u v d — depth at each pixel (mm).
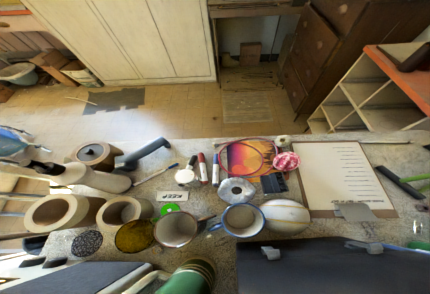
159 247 286
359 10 628
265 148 394
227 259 277
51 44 1667
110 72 1613
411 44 636
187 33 1283
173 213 240
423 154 374
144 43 1348
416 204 316
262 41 1713
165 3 1095
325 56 818
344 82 834
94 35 1276
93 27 1221
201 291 173
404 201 319
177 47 1389
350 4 669
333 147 387
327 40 795
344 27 709
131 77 1680
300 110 1222
